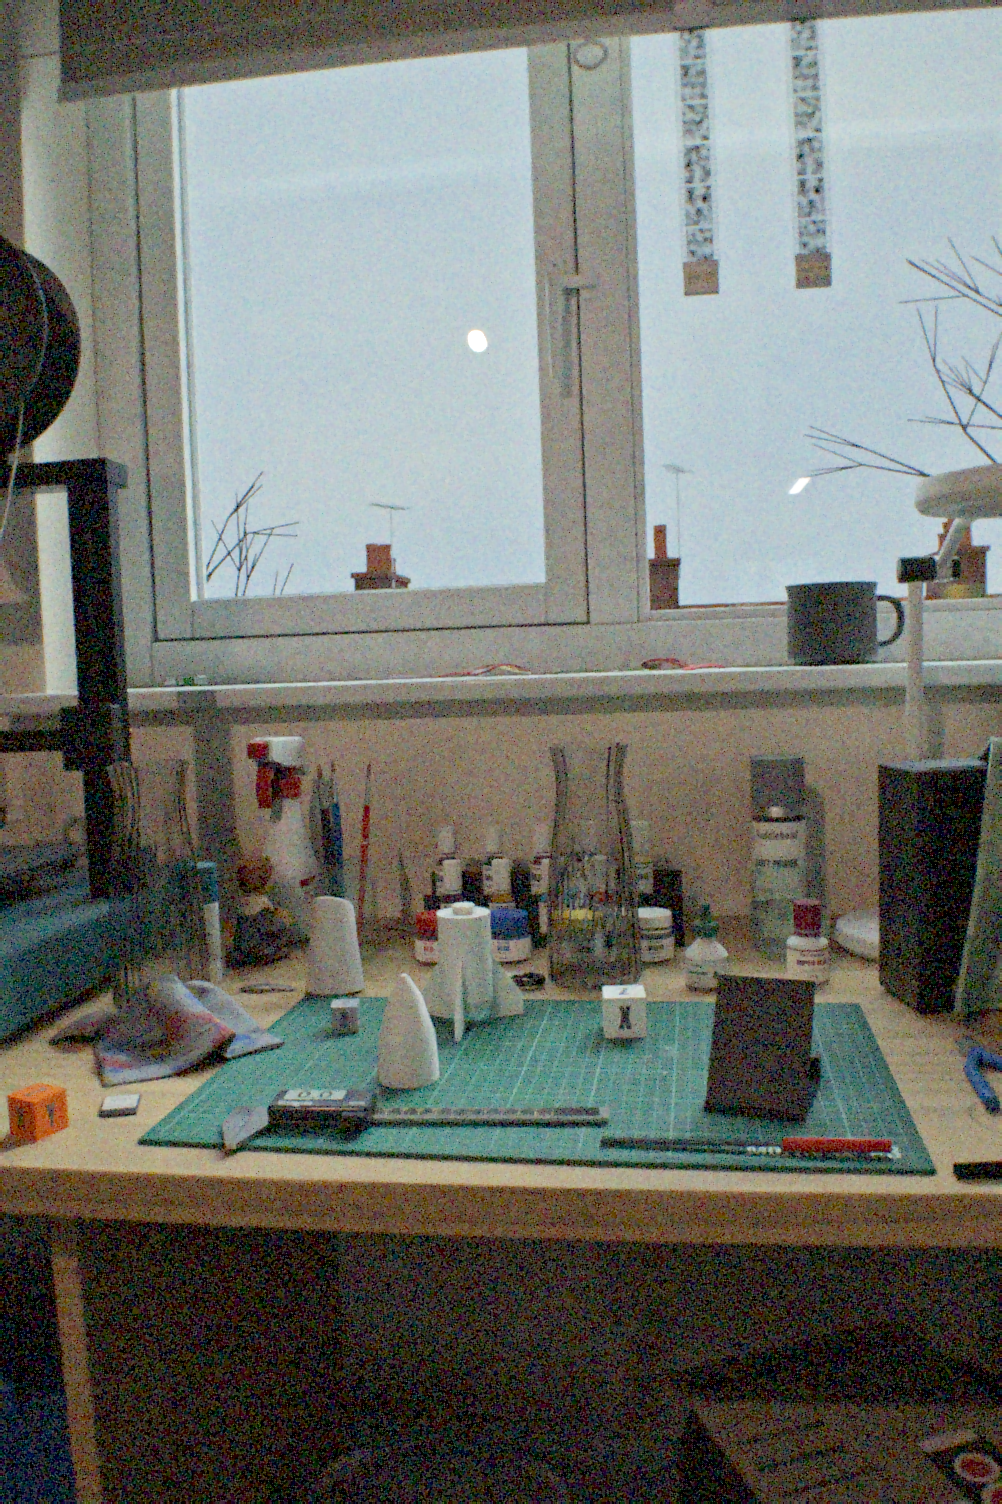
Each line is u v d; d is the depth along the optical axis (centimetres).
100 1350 71.3
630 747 122.6
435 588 142.1
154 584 147.8
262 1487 98.7
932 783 83.4
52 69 133.1
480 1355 130.5
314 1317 115.5
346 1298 132.2
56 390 102.9
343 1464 105.3
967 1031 81.0
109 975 99.4
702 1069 75.1
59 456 134.9
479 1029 85.2
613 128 133.1
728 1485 74.5
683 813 122.4
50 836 132.7
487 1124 67.3
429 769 125.8
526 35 122.0
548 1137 65.1
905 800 85.7
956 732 117.8
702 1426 80.7
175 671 145.9
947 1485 72.5
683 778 122.1
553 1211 59.4
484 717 124.5
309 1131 67.1
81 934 94.6
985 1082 69.0
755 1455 76.7
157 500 145.8
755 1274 125.3
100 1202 63.1
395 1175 61.5
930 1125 65.1
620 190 133.5
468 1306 130.2
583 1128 66.2
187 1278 85.1
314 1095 69.0
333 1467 104.4
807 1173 59.7
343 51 124.8
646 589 138.1
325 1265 119.9
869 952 100.6
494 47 122.6
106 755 100.3
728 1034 69.9
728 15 118.9
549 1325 129.1
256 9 126.5
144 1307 77.8
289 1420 106.6
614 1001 81.9
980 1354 122.5
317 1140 65.7
